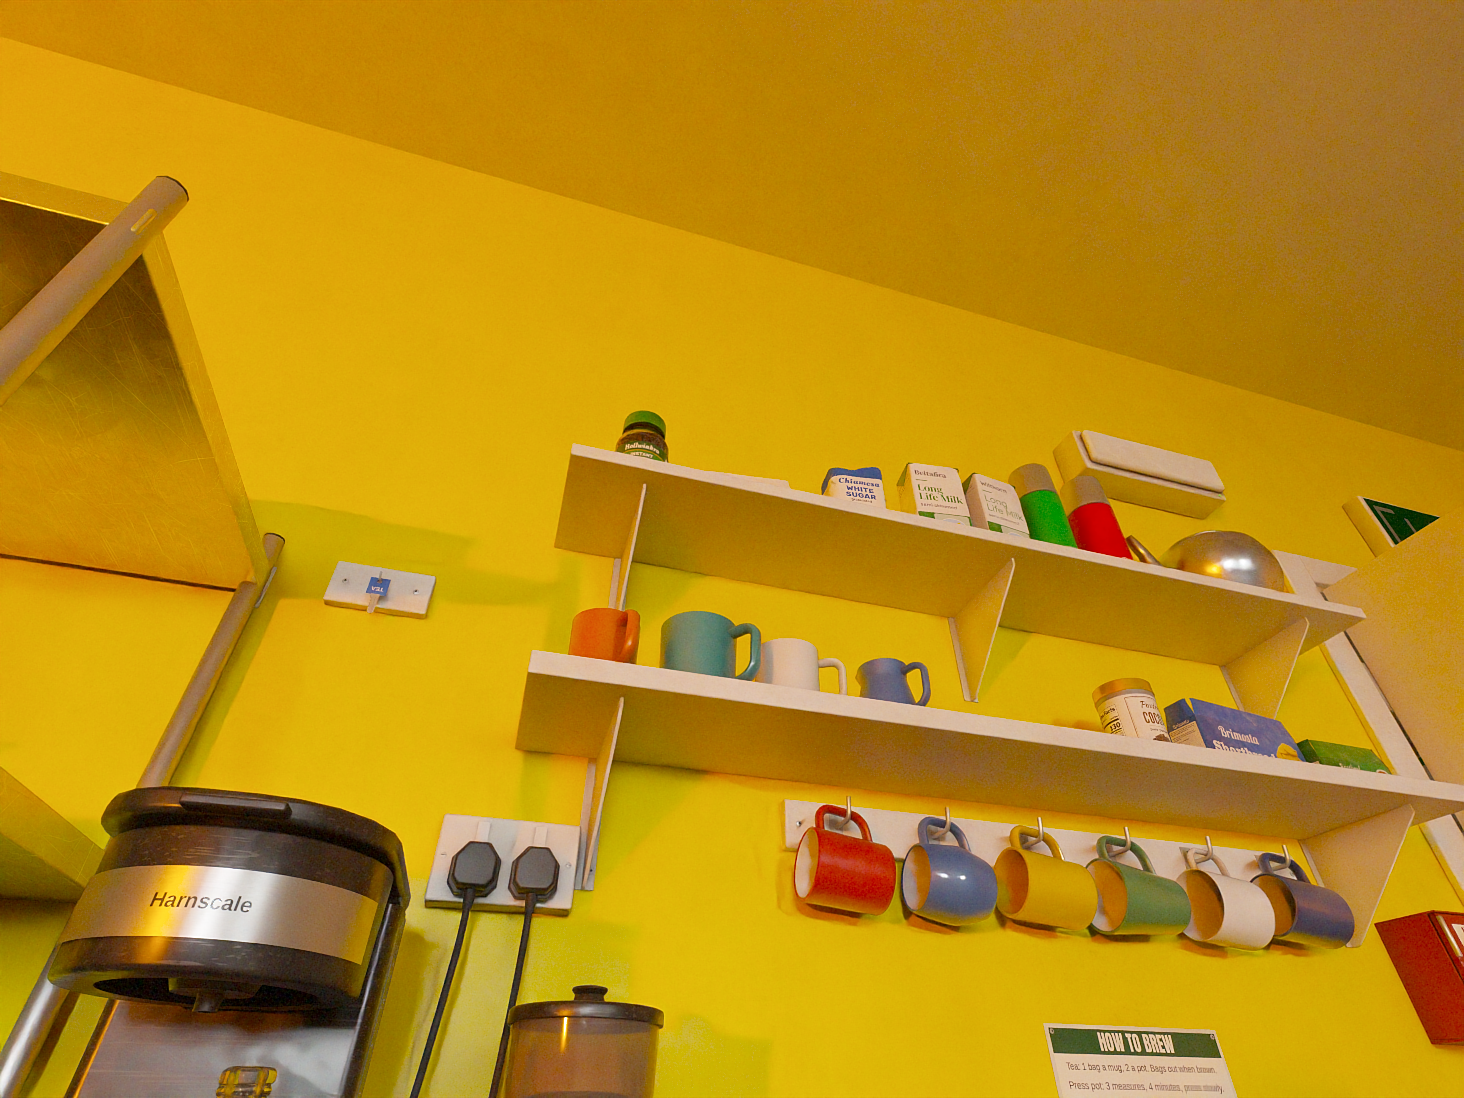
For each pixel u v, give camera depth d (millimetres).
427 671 915
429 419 1154
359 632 919
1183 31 1397
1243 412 1983
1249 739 1077
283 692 851
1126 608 1201
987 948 912
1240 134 1541
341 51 1424
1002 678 1179
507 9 1371
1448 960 1011
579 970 772
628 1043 747
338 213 1385
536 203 1597
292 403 1096
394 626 937
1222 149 1565
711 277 1623
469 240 1452
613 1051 739
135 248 541
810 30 1396
